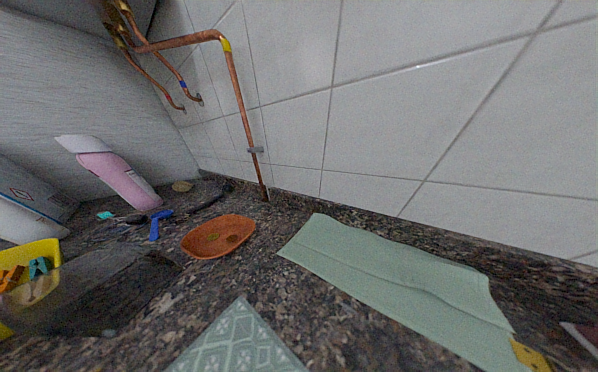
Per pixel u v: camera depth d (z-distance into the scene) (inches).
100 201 16.82
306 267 7.13
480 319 4.90
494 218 5.72
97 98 15.23
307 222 10.67
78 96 14.34
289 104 8.19
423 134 5.54
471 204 5.90
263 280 6.58
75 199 16.56
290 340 4.57
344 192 9.51
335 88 6.39
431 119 5.18
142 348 4.51
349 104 6.43
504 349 4.20
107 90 15.53
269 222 11.25
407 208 7.59
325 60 6.03
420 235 7.41
